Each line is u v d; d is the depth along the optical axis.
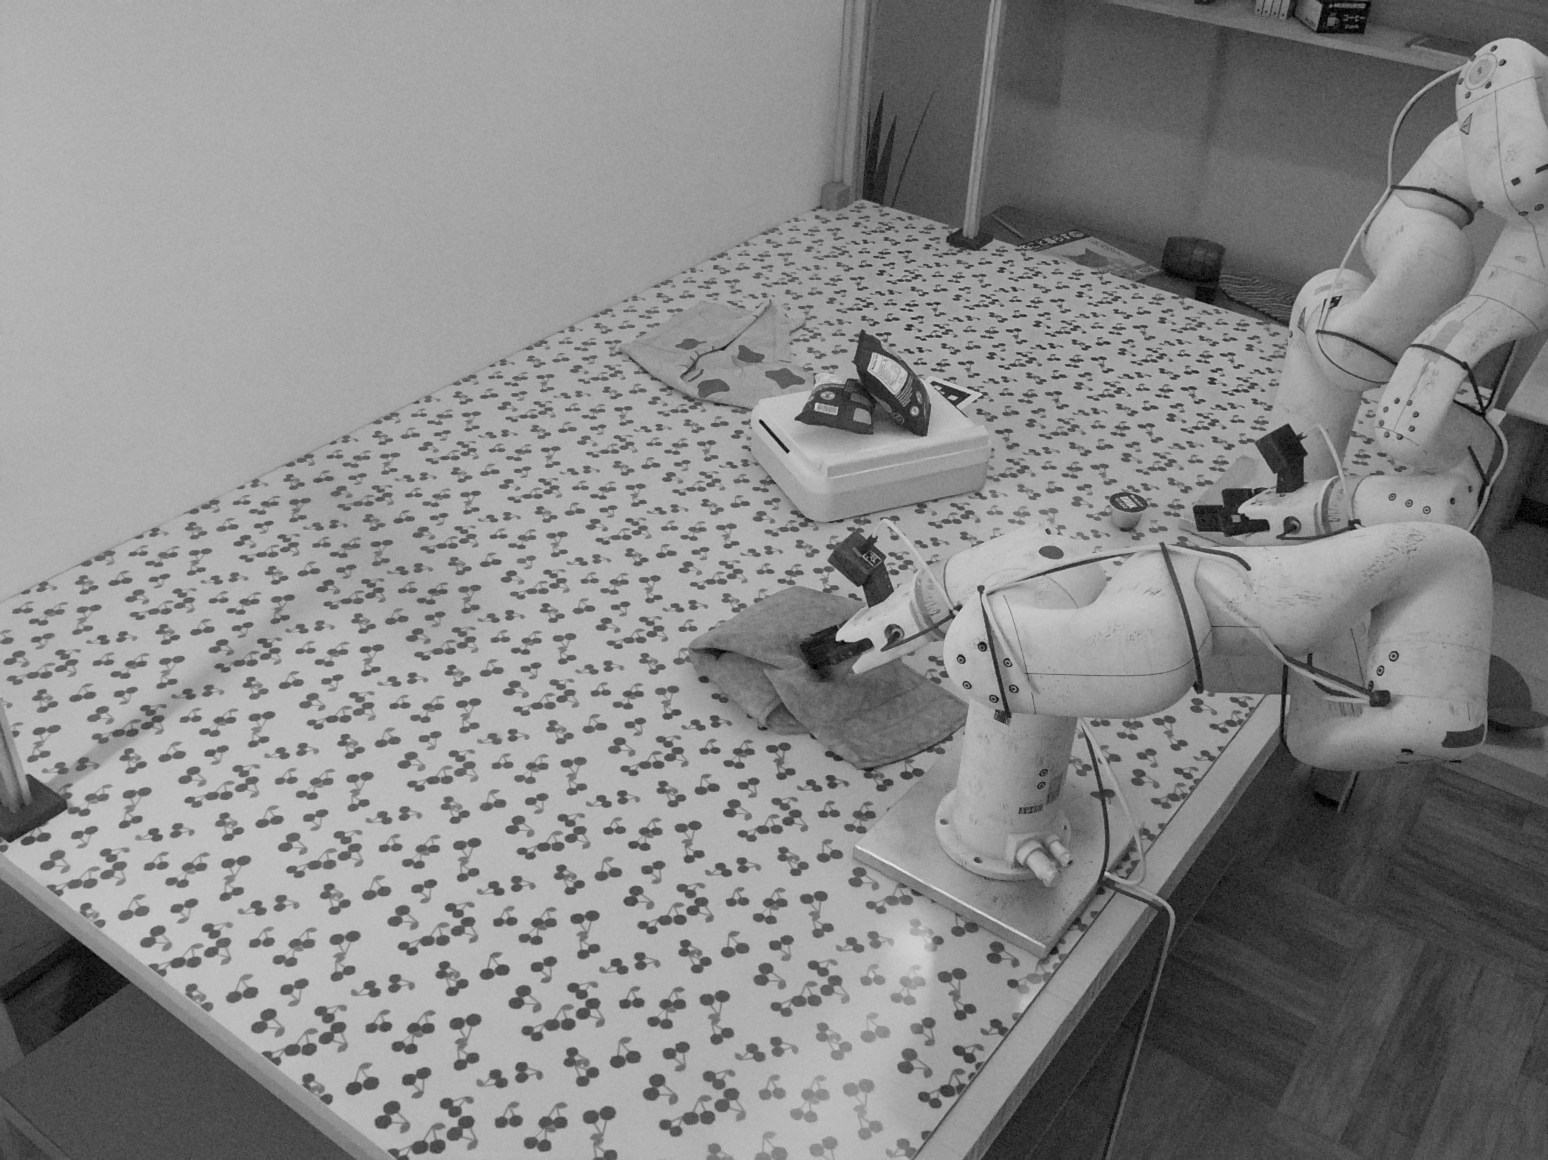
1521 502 3.505
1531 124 1.478
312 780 1.477
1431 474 1.587
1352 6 3.098
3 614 1.667
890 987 1.302
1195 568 1.175
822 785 1.504
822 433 1.930
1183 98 3.517
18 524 1.666
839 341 2.305
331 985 1.277
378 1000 1.267
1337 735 1.179
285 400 1.907
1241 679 1.293
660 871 1.400
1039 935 1.335
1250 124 3.459
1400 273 1.629
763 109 2.501
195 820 1.426
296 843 1.408
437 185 1.981
